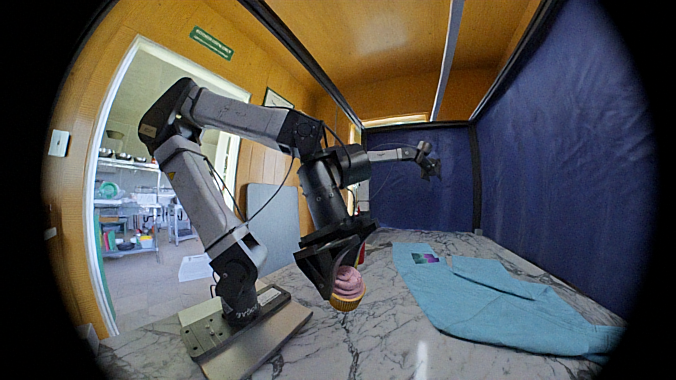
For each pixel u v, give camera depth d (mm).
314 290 302
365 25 863
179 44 426
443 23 727
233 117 173
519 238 389
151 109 108
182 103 135
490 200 646
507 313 150
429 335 166
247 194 1006
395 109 1426
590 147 123
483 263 373
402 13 723
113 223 1027
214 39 619
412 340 162
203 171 172
